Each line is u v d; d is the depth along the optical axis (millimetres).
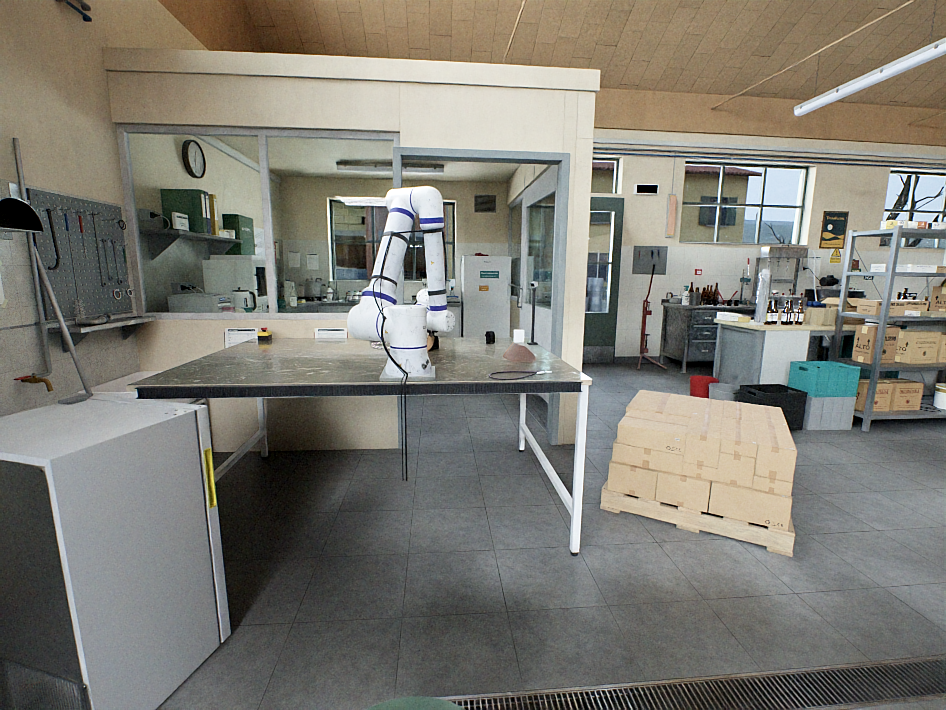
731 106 6182
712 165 6487
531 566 2011
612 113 6060
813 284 6780
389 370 1901
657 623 1683
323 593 1824
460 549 2131
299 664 1487
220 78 2827
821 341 6327
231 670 1459
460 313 5799
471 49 5434
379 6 4897
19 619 1139
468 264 5645
